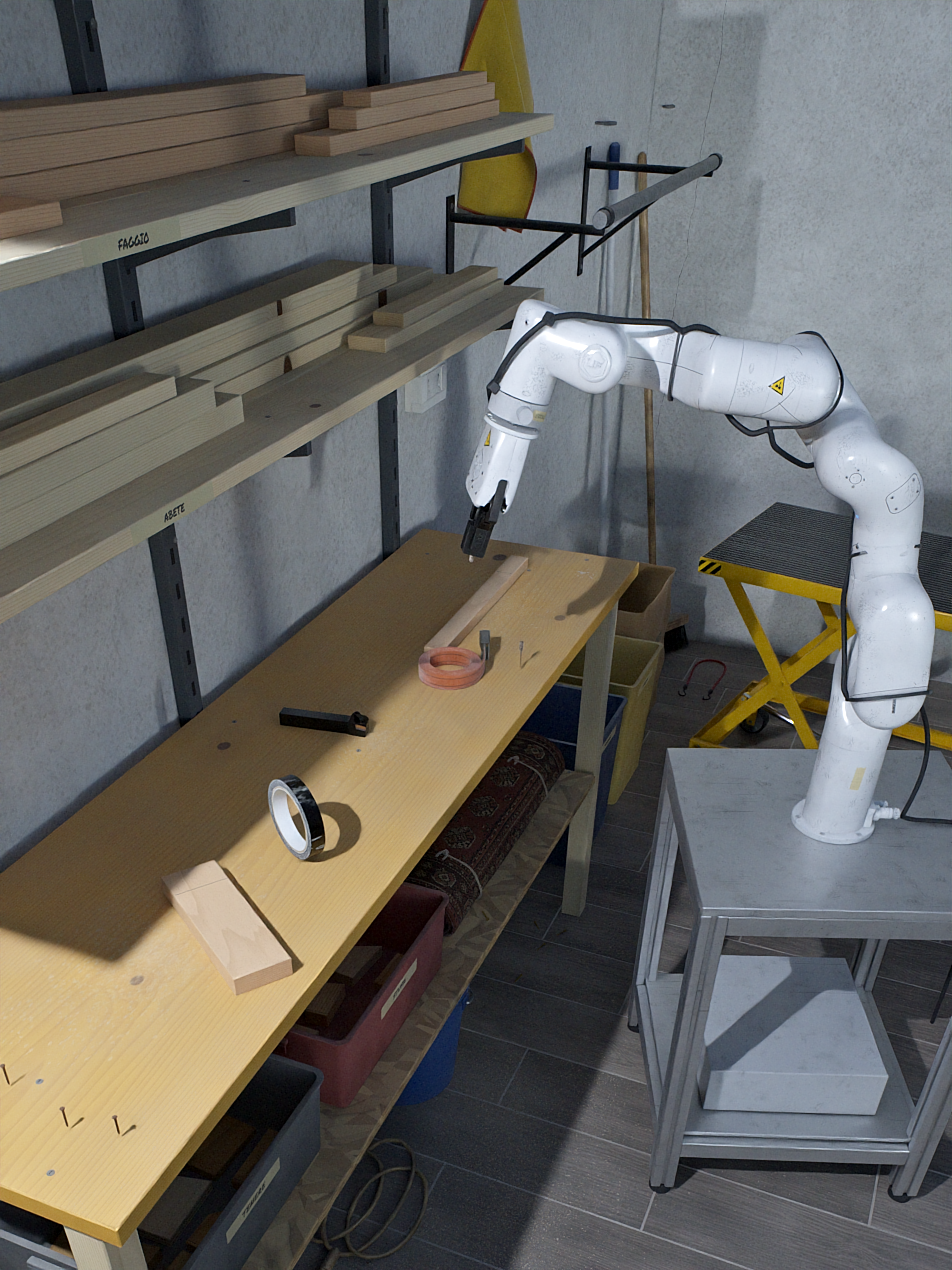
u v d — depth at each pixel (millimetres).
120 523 1142
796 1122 2029
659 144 3081
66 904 1389
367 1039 1706
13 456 1077
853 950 2619
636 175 3090
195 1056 1191
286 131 1457
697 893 1707
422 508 2380
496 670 1862
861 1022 2077
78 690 1527
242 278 1628
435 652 1854
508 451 1493
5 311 1257
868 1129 2017
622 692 2858
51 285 1308
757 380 1410
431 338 1718
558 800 2373
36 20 1213
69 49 1244
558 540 3288
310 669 1866
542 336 1421
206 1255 1381
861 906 1667
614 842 2953
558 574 2158
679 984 2308
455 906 2004
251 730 1714
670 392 1500
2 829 1461
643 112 3009
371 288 1748
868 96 2864
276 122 1444
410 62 1896
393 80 1862
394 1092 1745
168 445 1279
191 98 1302
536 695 1802
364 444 2082
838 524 2899
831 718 1706
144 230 1050
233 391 1471
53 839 1495
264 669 1866
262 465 1324
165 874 1436
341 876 1432
